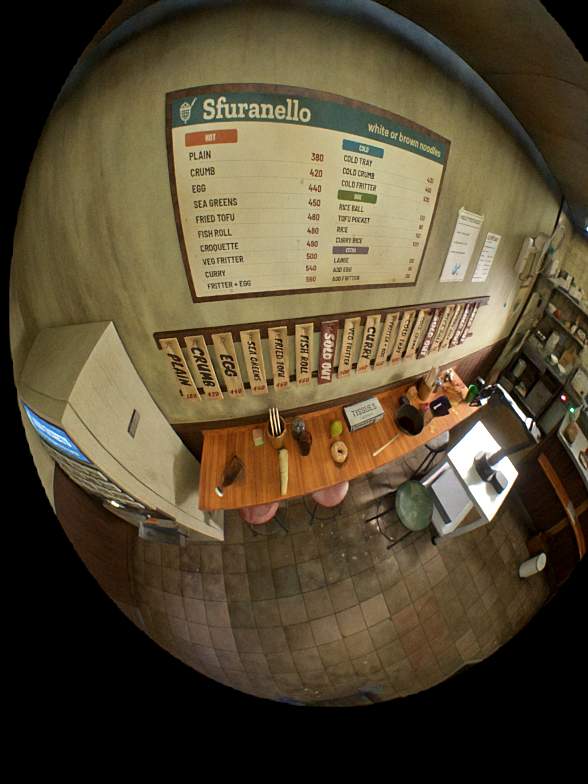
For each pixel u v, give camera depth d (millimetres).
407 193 576
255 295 587
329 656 455
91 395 295
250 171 423
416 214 624
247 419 875
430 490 1244
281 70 339
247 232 491
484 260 892
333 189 508
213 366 680
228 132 363
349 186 516
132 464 407
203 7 185
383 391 1134
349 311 759
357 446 936
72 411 204
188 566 757
